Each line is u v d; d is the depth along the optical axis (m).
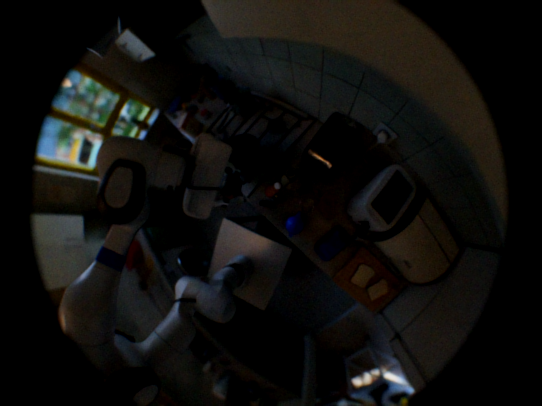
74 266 0.345
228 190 0.323
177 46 0.533
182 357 0.669
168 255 1.130
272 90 0.626
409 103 0.192
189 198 0.265
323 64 0.290
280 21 0.060
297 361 0.899
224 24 0.082
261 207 0.668
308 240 0.598
